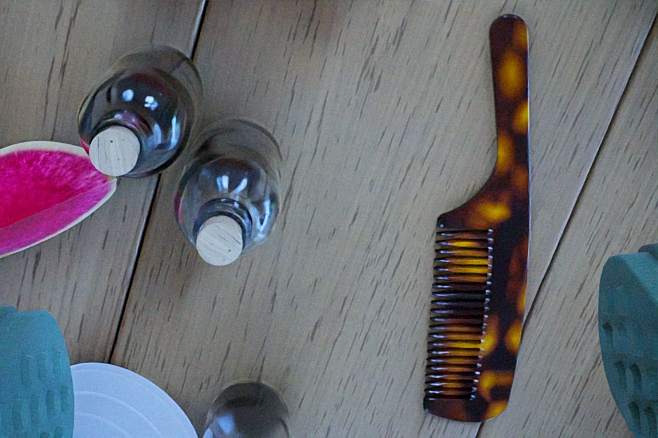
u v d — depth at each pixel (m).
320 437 0.456
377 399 0.450
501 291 0.427
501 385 0.444
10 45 0.388
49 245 0.419
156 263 0.423
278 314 0.433
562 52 0.396
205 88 0.397
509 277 0.425
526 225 0.417
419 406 0.452
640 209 0.421
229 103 0.399
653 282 0.086
